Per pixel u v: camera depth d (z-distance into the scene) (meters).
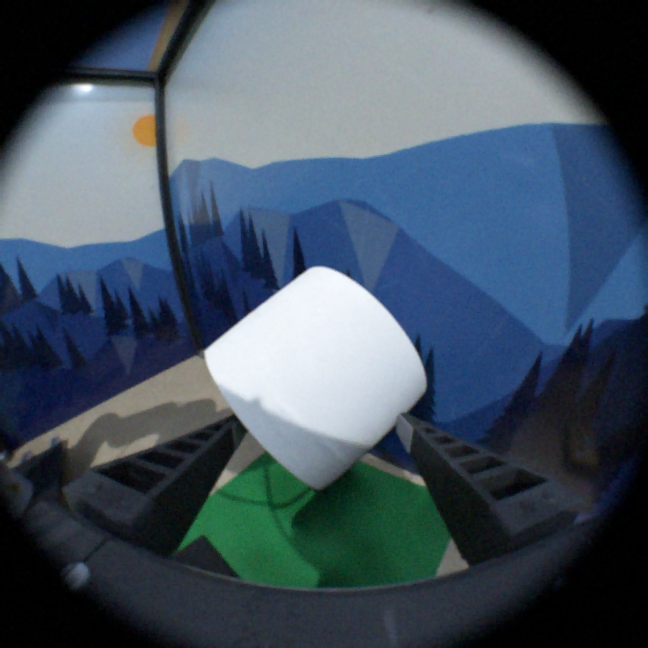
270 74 0.220
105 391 0.563
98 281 0.508
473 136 0.132
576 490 0.137
